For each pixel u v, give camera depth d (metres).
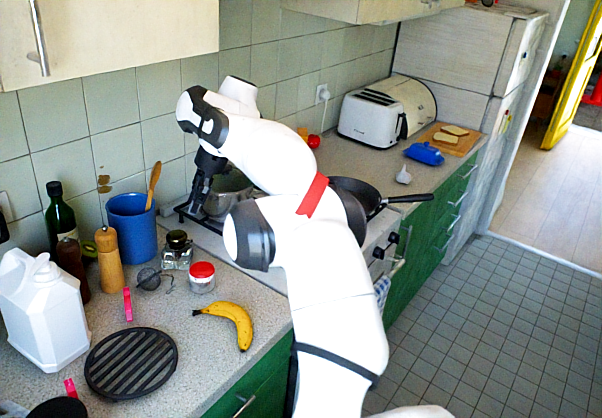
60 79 0.724
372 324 0.546
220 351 1.003
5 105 0.967
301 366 0.553
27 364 0.926
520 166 4.288
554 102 5.188
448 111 2.424
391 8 1.570
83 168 1.178
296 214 0.646
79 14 0.711
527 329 2.447
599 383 2.179
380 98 2.069
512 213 3.509
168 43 0.869
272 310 1.122
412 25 2.365
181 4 0.861
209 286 1.146
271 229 0.620
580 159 4.586
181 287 1.162
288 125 1.886
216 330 1.052
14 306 0.853
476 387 2.093
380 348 0.541
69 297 0.874
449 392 2.056
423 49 2.378
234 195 1.329
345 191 0.707
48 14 0.673
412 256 2.036
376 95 2.079
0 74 0.651
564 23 4.929
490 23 2.156
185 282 1.179
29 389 0.880
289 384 1.353
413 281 2.252
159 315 1.075
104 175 1.237
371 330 0.541
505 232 3.263
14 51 0.654
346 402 0.504
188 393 0.908
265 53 1.602
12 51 0.652
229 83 1.016
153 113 1.297
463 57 2.282
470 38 2.231
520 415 1.987
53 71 0.710
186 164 1.478
